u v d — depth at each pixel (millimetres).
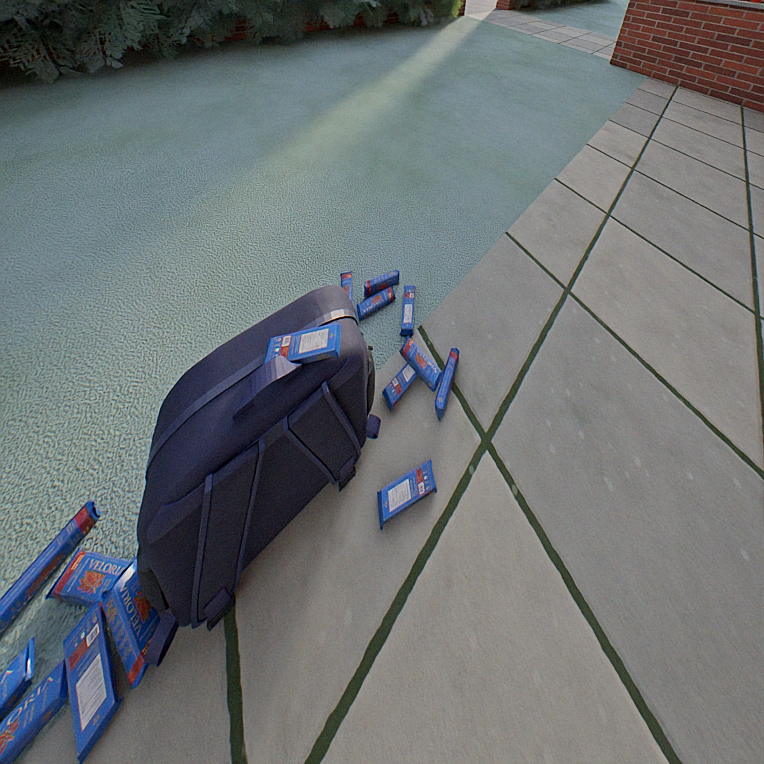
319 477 499
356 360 460
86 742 343
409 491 524
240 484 353
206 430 360
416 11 3729
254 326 461
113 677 374
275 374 380
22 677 369
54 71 1717
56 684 367
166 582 355
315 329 446
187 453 345
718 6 2418
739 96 2396
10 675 369
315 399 402
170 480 332
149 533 317
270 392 395
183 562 359
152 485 337
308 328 462
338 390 451
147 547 322
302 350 422
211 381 399
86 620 395
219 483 334
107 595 406
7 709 359
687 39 2603
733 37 2375
